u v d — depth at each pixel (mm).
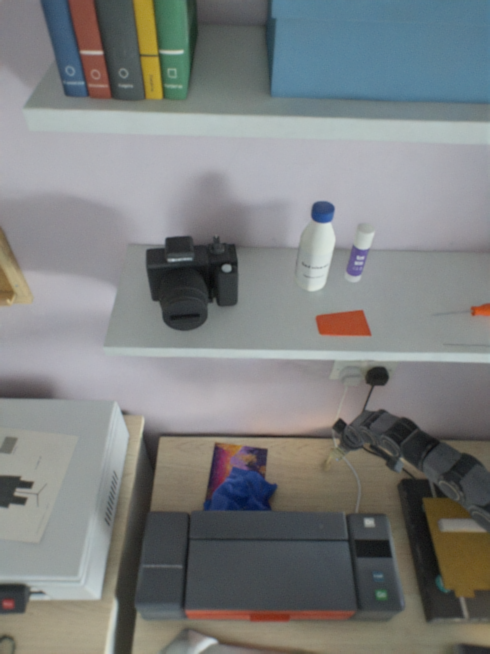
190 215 734
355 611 911
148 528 988
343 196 707
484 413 1226
